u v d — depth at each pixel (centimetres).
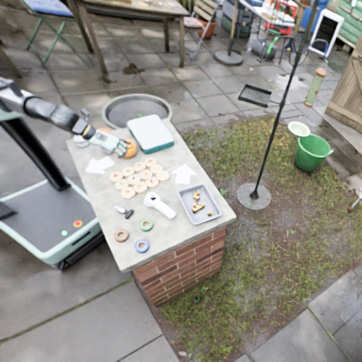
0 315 127.0
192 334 160.3
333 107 357.4
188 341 156.9
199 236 118.6
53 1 227.8
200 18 377.9
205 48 379.5
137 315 153.4
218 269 181.5
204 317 168.8
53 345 127.8
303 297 203.4
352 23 577.4
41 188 147.9
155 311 159.2
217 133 272.5
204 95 304.1
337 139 345.8
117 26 333.6
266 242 218.9
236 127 288.6
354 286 225.3
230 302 180.4
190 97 293.1
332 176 297.3
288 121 330.3
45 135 197.1
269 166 270.8
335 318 202.4
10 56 232.3
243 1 368.0
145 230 106.0
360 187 304.2
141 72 291.1
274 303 192.6
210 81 326.8
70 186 155.9
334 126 362.5
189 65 335.3
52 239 134.7
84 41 287.5
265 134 298.8
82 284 149.7
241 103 319.4
